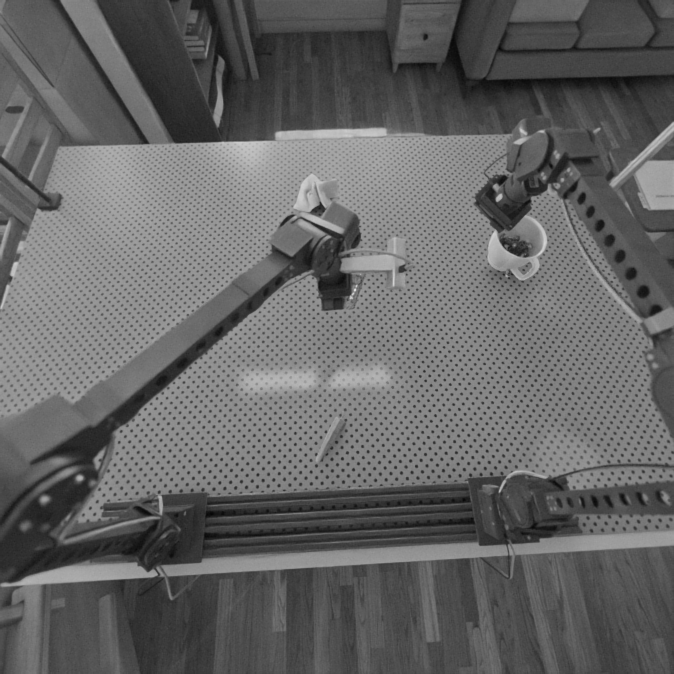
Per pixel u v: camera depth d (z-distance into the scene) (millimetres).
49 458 254
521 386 853
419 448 797
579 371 868
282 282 441
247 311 403
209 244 1001
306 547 696
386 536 708
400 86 2387
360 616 1280
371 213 1048
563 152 445
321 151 1142
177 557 634
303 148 1146
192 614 1278
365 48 2541
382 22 2573
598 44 2018
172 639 1250
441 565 1342
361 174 1106
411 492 739
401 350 885
